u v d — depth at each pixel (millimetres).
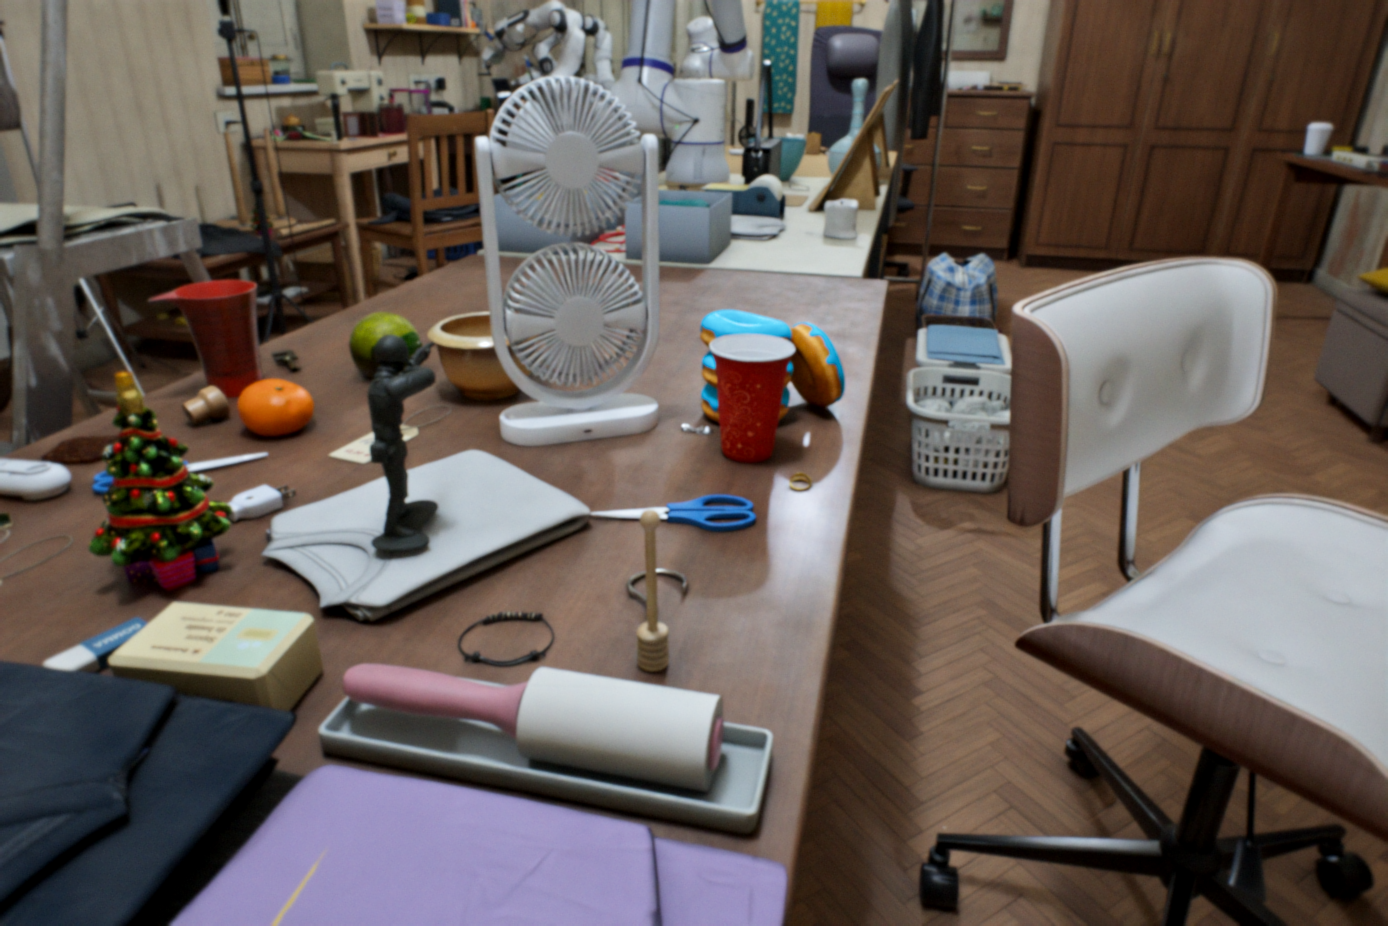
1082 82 4715
